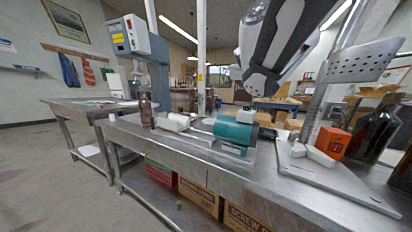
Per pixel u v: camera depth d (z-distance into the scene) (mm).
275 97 2625
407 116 1587
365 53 315
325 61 468
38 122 2851
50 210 1081
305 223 350
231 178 415
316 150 501
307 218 324
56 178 1379
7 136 2327
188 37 4811
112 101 1368
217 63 6405
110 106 1159
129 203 1069
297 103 1946
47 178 1389
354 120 3001
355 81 329
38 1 2748
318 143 550
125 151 1386
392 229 308
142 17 3865
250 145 454
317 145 555
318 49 4479
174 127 640
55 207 1098
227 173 419
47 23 2813
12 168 1572
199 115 1164
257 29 245
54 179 1369
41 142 2106
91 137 2253
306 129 541
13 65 2567
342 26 441
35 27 2723
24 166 1589
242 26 260
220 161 468
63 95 3027
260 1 245
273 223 399
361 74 323
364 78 323
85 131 2506
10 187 1329
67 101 1300
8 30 2554
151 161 1030
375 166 514
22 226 1009
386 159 564
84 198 1141
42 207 1112
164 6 3250
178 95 3162
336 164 475
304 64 4722
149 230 892
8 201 1199
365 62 317
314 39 240
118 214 997
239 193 438
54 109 1340
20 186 1328
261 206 405
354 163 518
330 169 443
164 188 983
